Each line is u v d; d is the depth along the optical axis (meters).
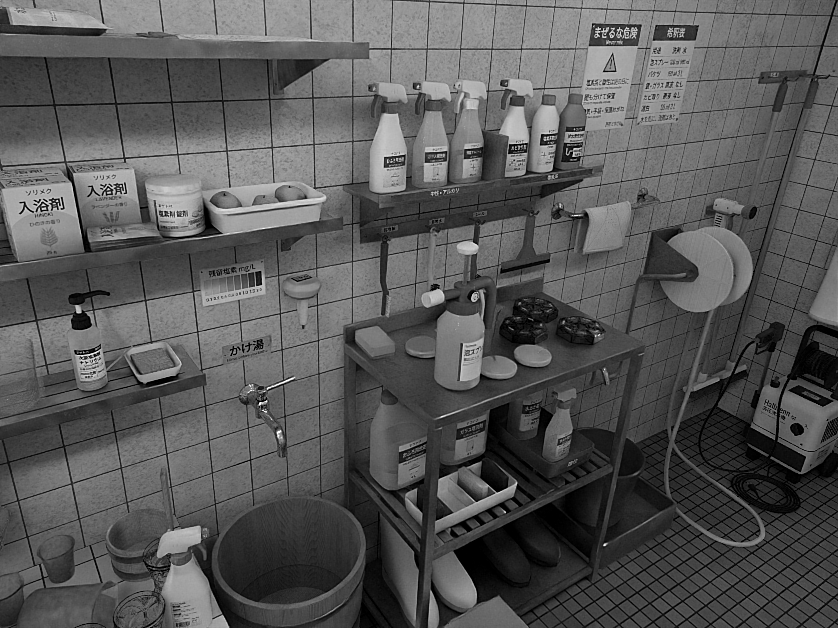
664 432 2.985
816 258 2.686
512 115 1.670
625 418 1.916
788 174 2.599
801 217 2.701
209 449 1.646
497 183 1.626
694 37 2.090
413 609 1.906
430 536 1.596
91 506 1.523
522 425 2.046
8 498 1.409
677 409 2.990
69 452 1.445
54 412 1.218
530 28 1.718
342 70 1.468
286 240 1.533
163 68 1.264
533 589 2.074
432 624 1.889
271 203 1.318
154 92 1.270
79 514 1.515
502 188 1.642
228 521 1.766
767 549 2.369
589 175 1.807
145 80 1.254
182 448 1.601
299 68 1.297
